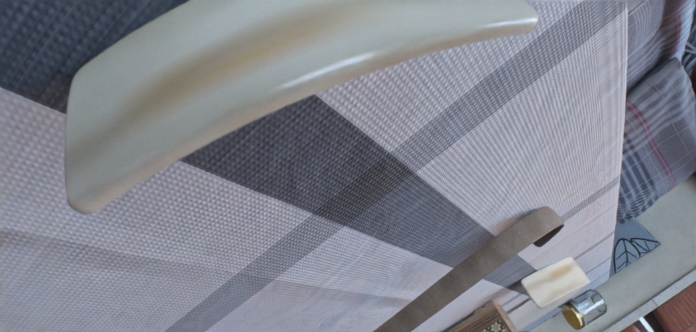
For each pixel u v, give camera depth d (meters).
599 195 0.340
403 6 0.073
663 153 0.942
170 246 0.146
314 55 0.066
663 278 1.452
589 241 0.483
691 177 1.506
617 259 1.483
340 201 0.172
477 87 0.151
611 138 0.249
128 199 0.120
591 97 0.195
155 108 0.067
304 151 0.138
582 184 0.295
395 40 0.066
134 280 0.153
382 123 0.144
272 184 0.144
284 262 0.192
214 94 0.065
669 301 1.449
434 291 0.274
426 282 0.313
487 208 0.248
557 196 0.289
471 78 0.145
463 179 0.204
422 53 0.068
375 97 0.133
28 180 0.100
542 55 0.152
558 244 0.417
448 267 0.307
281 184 0.146
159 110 0.066
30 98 0.084
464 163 0.192
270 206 0.154
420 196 0.199
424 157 0.173
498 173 0.216
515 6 0.075
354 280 0.246
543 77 0.164
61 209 0.112
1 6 0.068
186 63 0.071
